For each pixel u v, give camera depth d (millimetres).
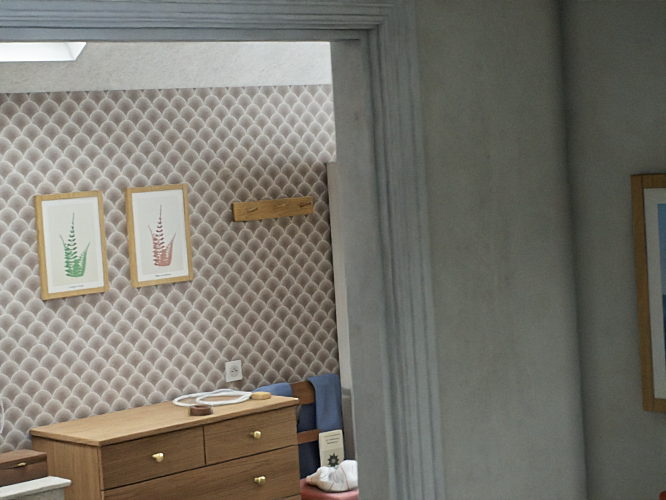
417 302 2329
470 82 2419
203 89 6467
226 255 6555
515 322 2495
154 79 6232
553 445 2562
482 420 2442
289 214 6772
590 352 2589
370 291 2316
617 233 2525
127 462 5643
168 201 6325
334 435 6727
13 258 5855
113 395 6168
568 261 2586
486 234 2446
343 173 2357
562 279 2576
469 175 2418
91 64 5925
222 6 2072
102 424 5873
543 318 2543
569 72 2566
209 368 6497
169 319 6354
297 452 6205
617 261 2531
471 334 2424
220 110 6529
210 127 6493
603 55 2513
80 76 5964
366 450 2377
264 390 6576
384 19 2277
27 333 5898
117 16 1953
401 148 2304
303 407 6774
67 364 6021
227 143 6555
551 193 2555
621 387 2549
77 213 6027
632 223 2502
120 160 6184
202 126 6464
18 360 5872
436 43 2366
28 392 5903
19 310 5874
